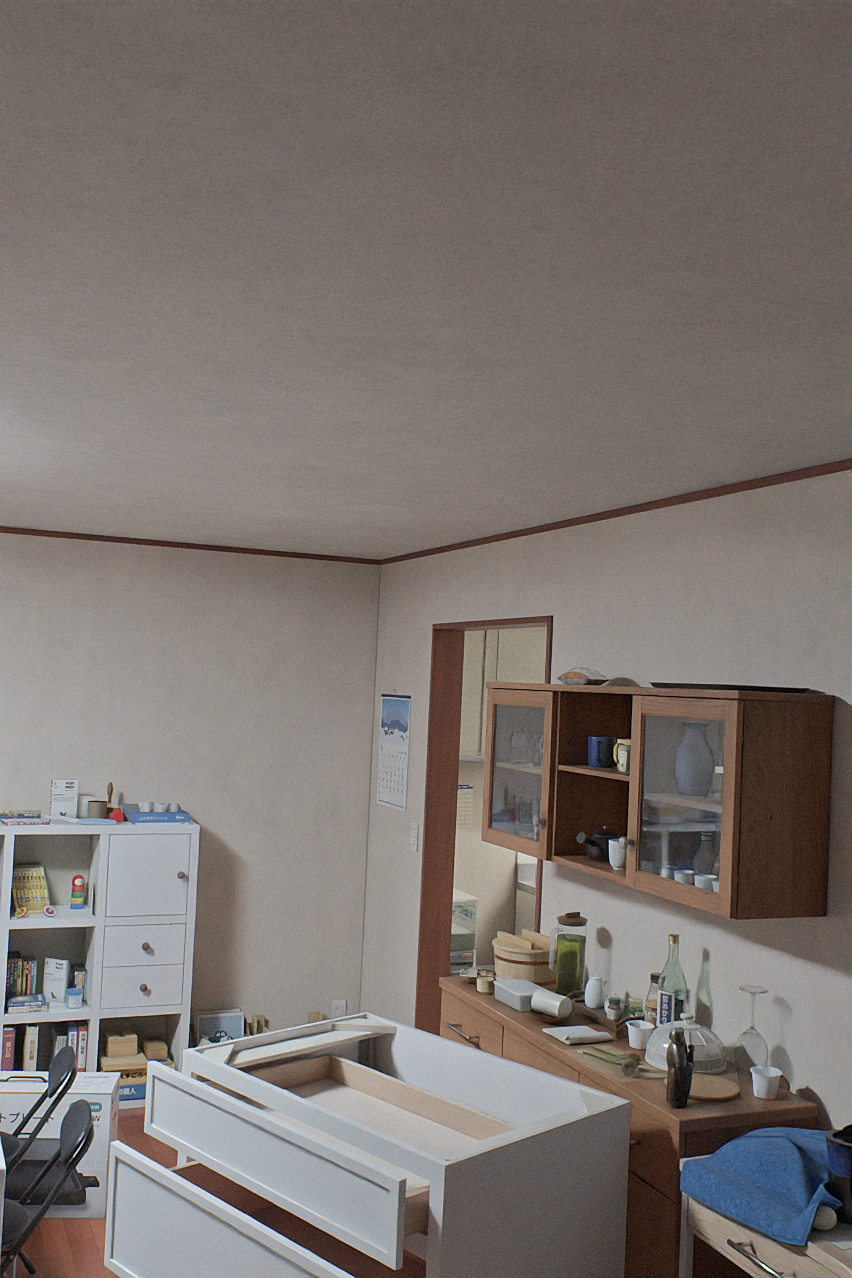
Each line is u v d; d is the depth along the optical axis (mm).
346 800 5774
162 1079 2903
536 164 1370
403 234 1602
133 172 1443
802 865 2892
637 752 3203
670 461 3070
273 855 5631
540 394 2436
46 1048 5213
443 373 2306
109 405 2718
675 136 1286
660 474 3257
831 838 2925
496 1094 3074
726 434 2726
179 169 1428
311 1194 2494
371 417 2718
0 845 5075
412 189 1455
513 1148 2515
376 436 2926
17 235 1672
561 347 2096
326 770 5738
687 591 3527
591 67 1152
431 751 5175
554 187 1431
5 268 1813
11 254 1750
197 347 2202
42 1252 3774
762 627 3207
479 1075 3118
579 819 3660
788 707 2884
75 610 5305
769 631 3180
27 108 1290
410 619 5477
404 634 5533
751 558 3266
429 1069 3246
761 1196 2473
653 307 1857
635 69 1152
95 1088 4080
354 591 5808
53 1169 4017
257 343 2158
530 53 1132
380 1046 3386
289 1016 5647
